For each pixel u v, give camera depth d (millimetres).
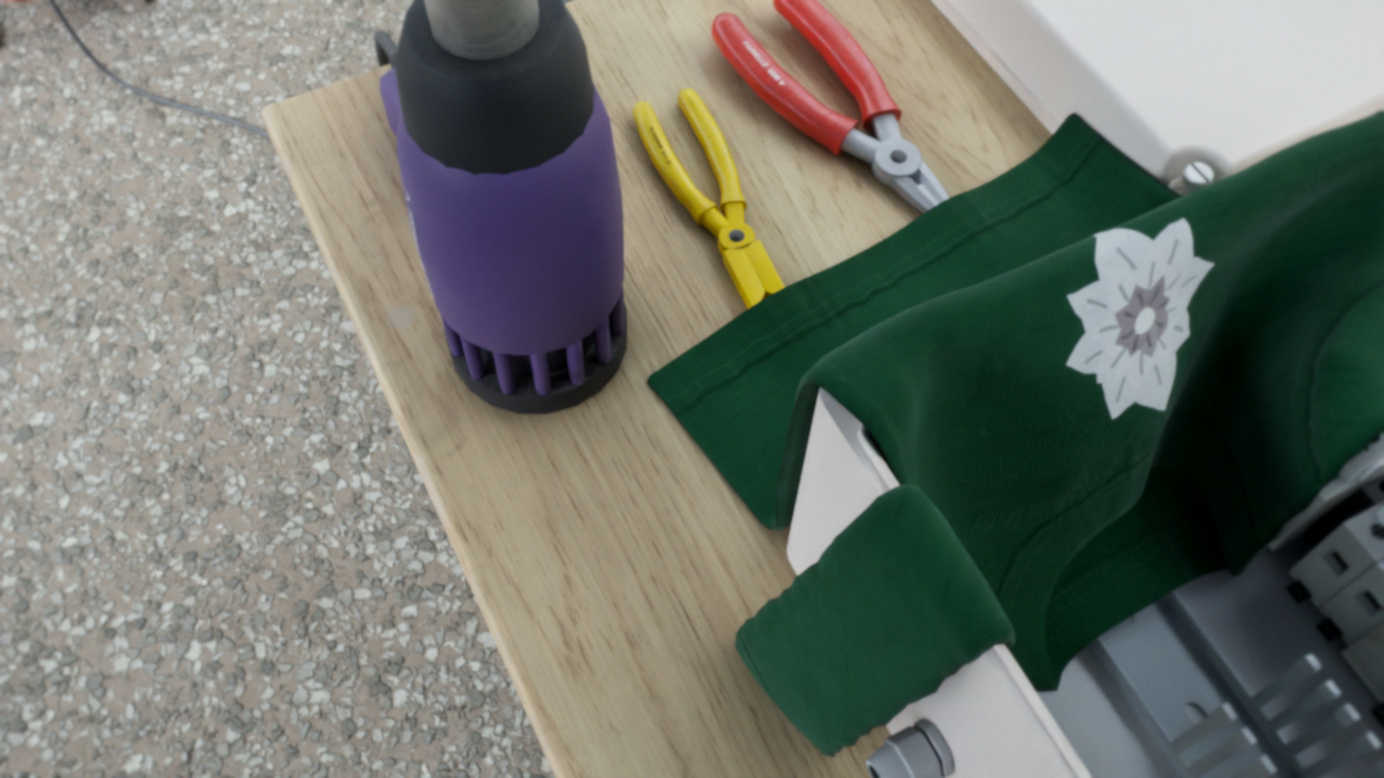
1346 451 435
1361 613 474
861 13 692
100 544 1385
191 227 1610
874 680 409
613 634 509
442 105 408
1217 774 467
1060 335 432
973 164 638
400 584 1364
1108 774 468
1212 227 445
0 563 1372
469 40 397
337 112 652
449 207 442
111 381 1492
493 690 1306
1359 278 466
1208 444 509
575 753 485
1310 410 452
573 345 523
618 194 485
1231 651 493
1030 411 444
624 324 561
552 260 466
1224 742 473
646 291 596
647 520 535
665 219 618
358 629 1338
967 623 366
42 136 1685
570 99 421
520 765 1267
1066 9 632
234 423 1464
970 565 376
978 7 668
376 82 663
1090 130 621
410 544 1388
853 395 400
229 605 1350
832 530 454
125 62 1756
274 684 1307
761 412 557
